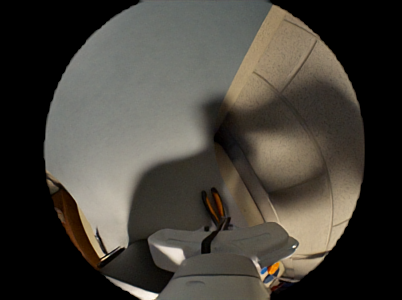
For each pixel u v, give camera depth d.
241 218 0.258
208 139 0.270
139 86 0.089
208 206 0.236
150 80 0.091
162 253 0.065
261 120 0.218
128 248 0.093
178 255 0.064
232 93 0.232
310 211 0.120
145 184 0.206
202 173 0.281
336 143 0.062
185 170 0.257
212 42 0.075
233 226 0.152
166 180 0.233
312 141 0.118
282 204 0.210
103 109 0.075
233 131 0.318
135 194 0.193
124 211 0.169
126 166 0.171
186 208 0.238
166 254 0.065
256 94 0.201
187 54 0.082
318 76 0.052
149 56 0.063
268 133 0.213
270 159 0.228
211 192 0.277
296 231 0.150
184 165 0.254
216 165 0.305
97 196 0.131
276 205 0.231
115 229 0.134
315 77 0.060
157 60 0.072
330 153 0.079
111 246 0.092
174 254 0.065
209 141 0.274
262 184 0.275
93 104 0.058
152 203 0.210
